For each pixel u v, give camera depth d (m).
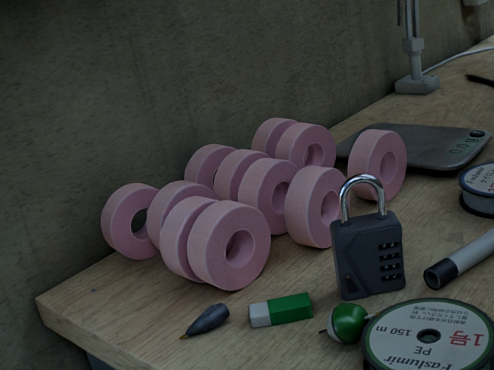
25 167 0.511
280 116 0.762
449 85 0.934
